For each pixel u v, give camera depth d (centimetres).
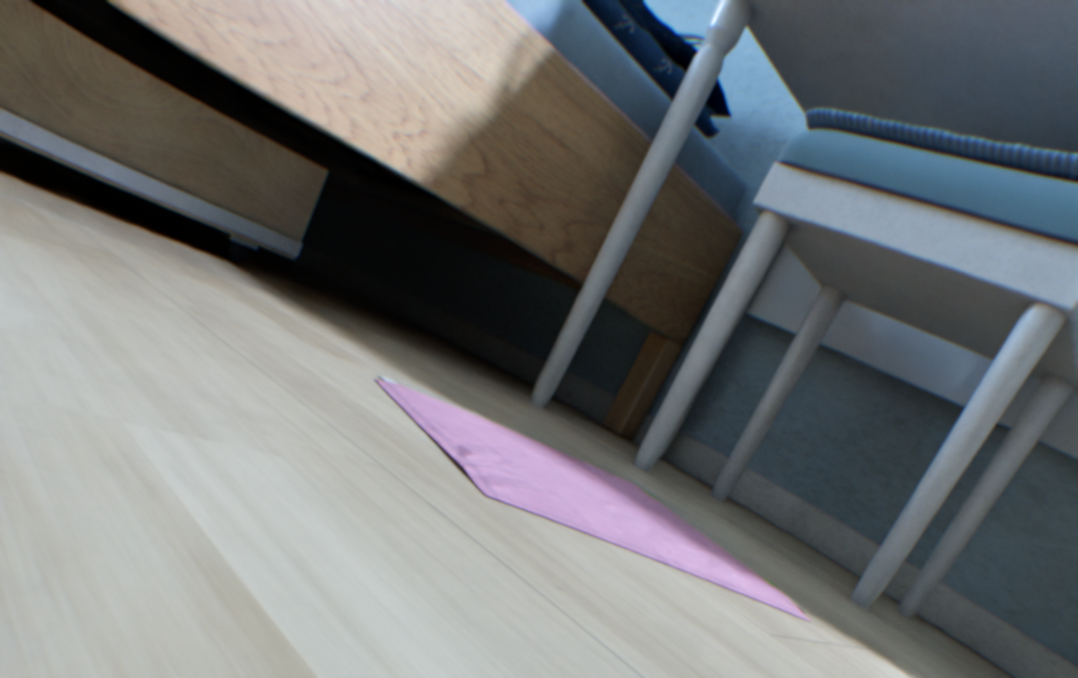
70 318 34.2
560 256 111.5
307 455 30.8
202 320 50.2
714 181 123.1
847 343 117.1
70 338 30.9
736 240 131.1
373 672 17.2
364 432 39.8
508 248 165.5
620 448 114.6
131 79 89.0
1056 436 97.1
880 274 84.4
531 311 167.7
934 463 74.2
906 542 76.4
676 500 83.4
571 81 94.5
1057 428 97.0
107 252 62.3
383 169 179.0
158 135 94.4
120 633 13.9
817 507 124.4
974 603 106.8
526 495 42.6
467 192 96.3
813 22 88.1
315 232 229.8
